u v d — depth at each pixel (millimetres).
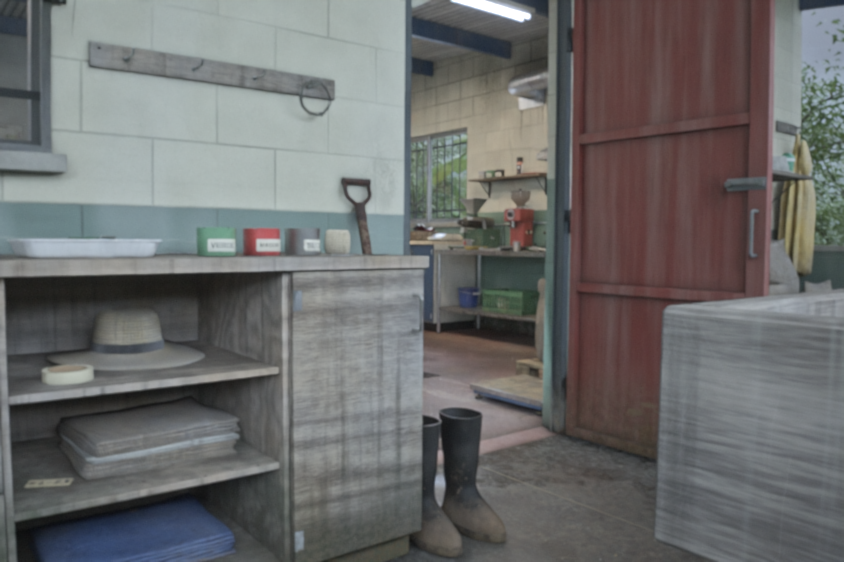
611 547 1998
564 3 3099
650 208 2803
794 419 283
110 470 1543
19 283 1783
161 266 1412
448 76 7346
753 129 2429
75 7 1852
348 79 2404
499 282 6830
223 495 1973
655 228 2788
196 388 2097
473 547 2001
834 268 4503
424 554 1954
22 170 1753
